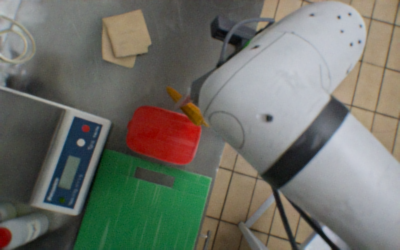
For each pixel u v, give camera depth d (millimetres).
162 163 812
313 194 280
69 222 792
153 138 757
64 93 835
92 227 776
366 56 1732
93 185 790
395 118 1689
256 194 1633
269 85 285
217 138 820
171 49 852
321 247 834
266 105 282
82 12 865
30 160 723
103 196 786
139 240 772
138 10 842
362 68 1724
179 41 855
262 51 311
